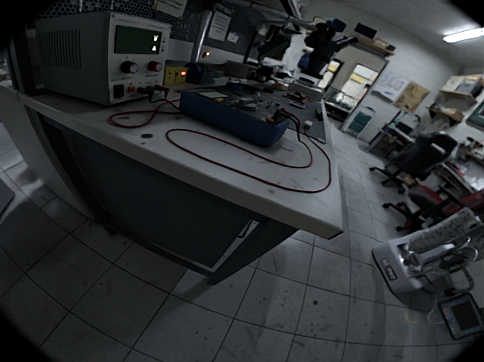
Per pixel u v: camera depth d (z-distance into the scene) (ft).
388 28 6.718
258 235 0.786
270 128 0.739
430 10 3.450
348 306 2.451
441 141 4.497
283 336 1.875
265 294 2.366
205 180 0.580
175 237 1.606
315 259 3.132
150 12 1.006
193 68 1.507
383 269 3.160
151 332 1.508
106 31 0.422
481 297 2.093
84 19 0.372
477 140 5.119
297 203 0.582
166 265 2.299
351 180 6.298
